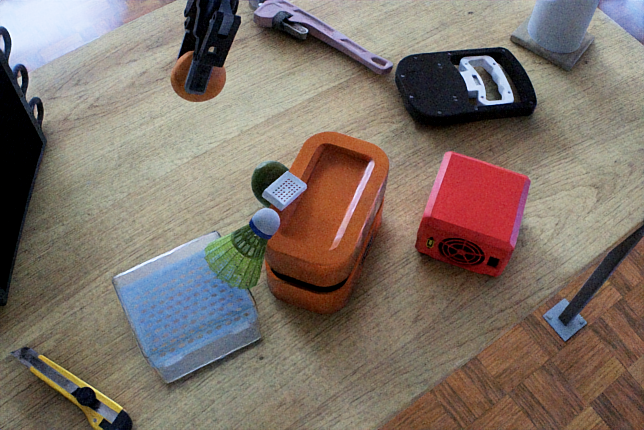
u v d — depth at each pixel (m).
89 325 0.677
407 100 0.825
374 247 0.755
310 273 0.631
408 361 0.701
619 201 0.828
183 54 0.622
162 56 0.855
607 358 1.579
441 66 0.858
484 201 0.712
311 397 0.672
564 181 0.830
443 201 0.705
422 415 1.468
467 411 1.483
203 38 0.554
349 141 0.679
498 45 0.931
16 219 0.700
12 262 0.690
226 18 0.516
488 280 0.753
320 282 0.644
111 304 0.690
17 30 1.866
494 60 0.880
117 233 0.728
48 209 0.732
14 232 0.699
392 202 0.785
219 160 0.786
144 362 0.667
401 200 0.787
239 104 0.828
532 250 0.778
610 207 0.821
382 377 0.690
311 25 0.878
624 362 1.580
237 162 0.787
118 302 0.692
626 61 0.956
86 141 0.780
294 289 0.677
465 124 0.852
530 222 0.795
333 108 0.840
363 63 0.868
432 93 0.832
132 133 0.792
